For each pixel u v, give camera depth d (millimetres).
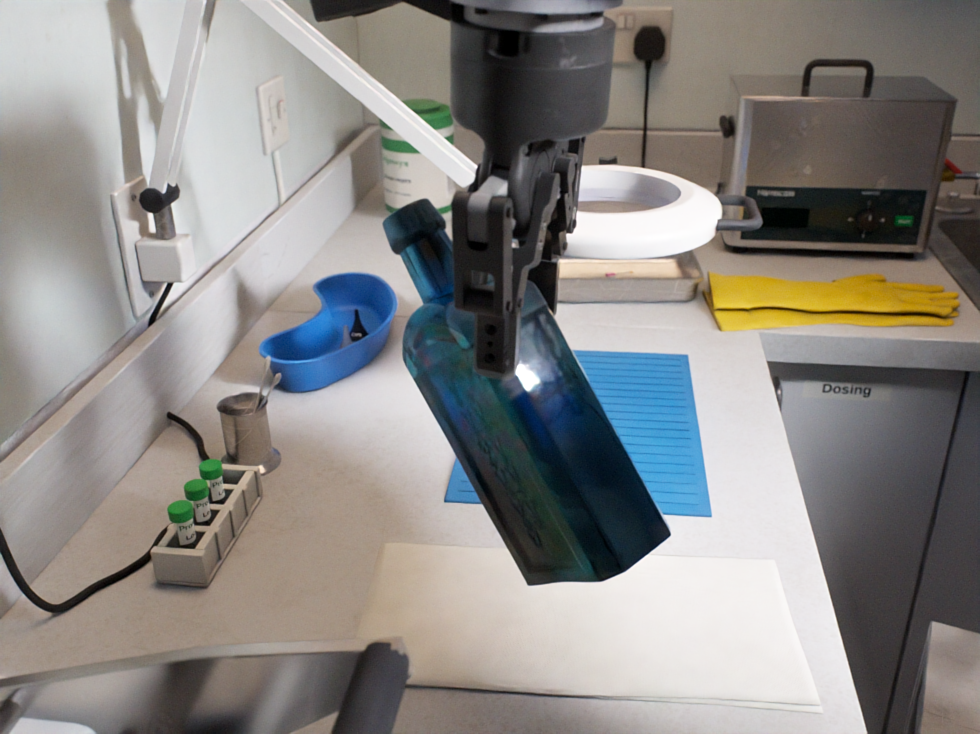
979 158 1539
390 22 1596
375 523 777
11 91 710
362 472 845
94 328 839
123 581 716
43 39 745
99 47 825
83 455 775
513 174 430
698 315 1143
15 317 728
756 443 881
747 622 664
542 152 453
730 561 725
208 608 688
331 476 840
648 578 708
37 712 433
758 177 1270
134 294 894
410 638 653
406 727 589
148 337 889
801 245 1303
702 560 727
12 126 713
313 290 1116
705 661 631
